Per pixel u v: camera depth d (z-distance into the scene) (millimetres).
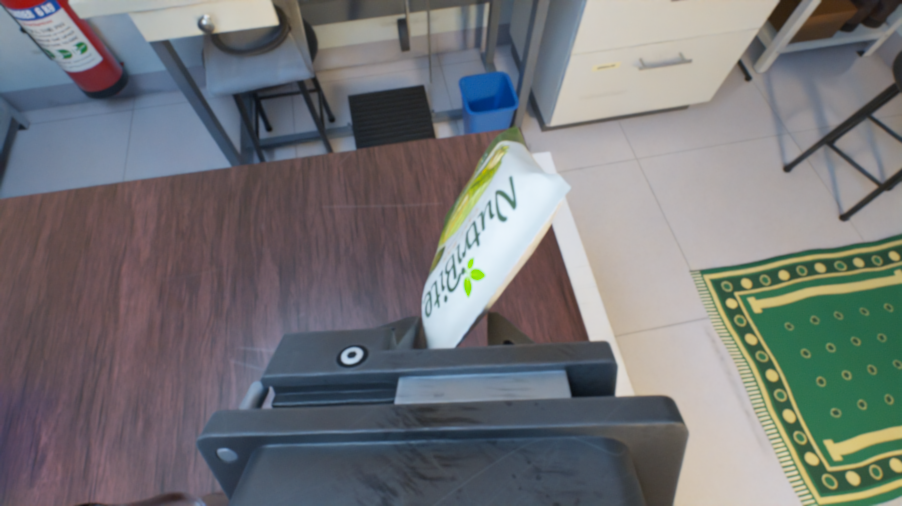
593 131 1733
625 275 1466
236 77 1177
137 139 1717
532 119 1760
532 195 142
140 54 1667
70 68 1479
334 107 1788
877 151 1690
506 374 111
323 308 566
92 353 541
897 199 1595
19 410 512
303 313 564
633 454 98
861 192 1608
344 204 635
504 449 96
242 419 106
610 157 1678
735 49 1461
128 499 473
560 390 105
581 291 580
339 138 1719
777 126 1744
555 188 134
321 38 1755
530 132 1731
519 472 91
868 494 1182
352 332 127
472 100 1587
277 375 117
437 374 113
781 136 1722
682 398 1295
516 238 141
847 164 1663
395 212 629
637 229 1542
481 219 159
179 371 532
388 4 1540
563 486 87
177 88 1823
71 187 1619
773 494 1187
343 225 620
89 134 1728
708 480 1201
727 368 1332
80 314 563
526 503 86
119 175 1643
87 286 580
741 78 1858
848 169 1653
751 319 1395
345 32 1753
